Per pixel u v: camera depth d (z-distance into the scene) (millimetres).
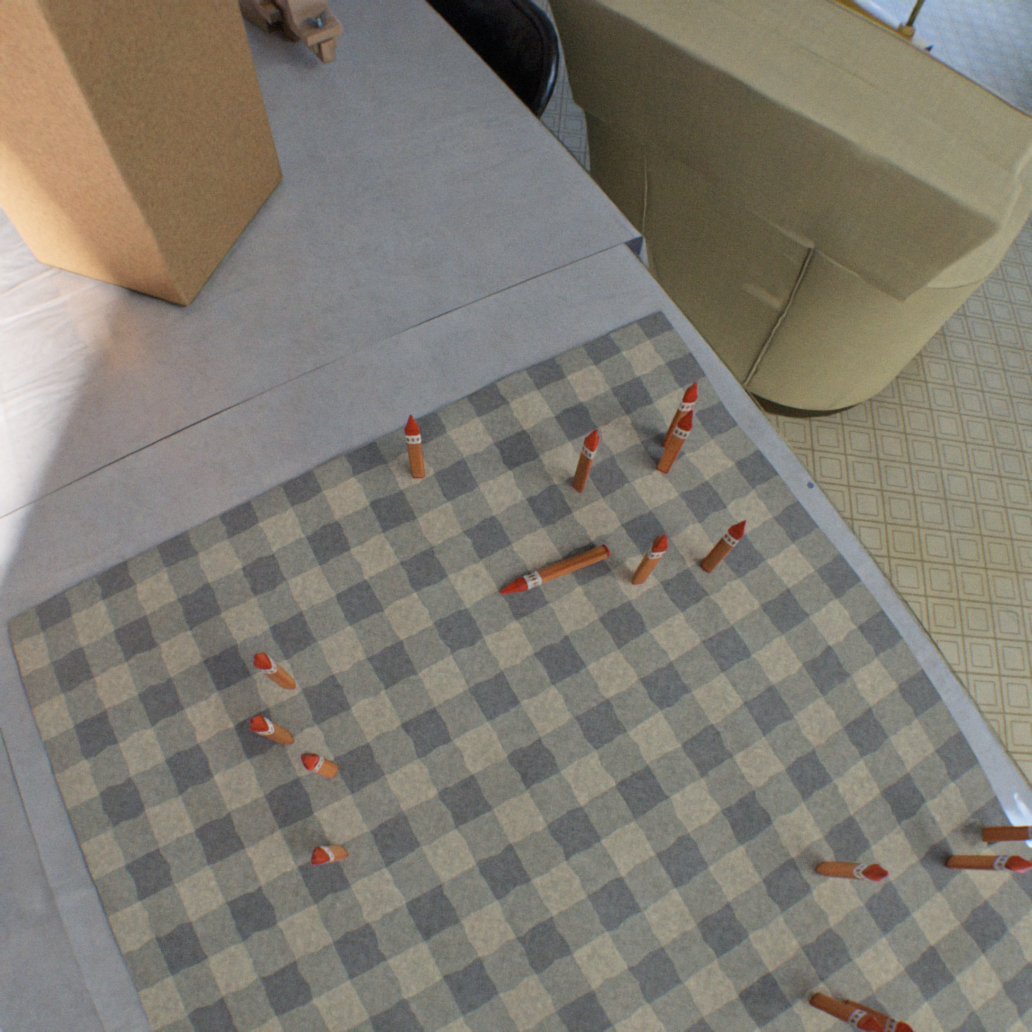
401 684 595
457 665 601
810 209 960
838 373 1343
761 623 623
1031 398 1634
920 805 564
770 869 544
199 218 695
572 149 1896
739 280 1261
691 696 597
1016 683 1358
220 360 718
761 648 615
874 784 571
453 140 852
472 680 596
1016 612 1417
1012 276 1791
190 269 714
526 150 848
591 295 761
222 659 597
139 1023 489
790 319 1248
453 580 631
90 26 473
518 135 859
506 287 759
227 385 706
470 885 536
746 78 830
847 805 564
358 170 828
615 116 1090
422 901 531
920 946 521
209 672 593
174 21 549
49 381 705
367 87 891
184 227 678
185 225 678
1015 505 1516
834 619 626
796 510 667
